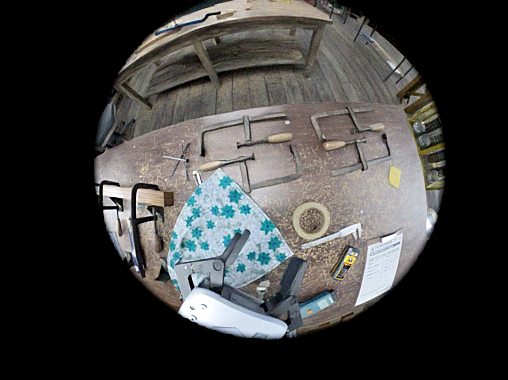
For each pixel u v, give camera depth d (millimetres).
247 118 399
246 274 278
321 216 344
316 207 330
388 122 422
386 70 1639
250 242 327
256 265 305
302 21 725
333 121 415
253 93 1404
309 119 416
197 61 1325
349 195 359
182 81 1242
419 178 366
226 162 363
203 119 417
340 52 1660
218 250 320
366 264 300
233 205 350
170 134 406
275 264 309
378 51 1409
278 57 1304
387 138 382
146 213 340
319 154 388
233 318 58
